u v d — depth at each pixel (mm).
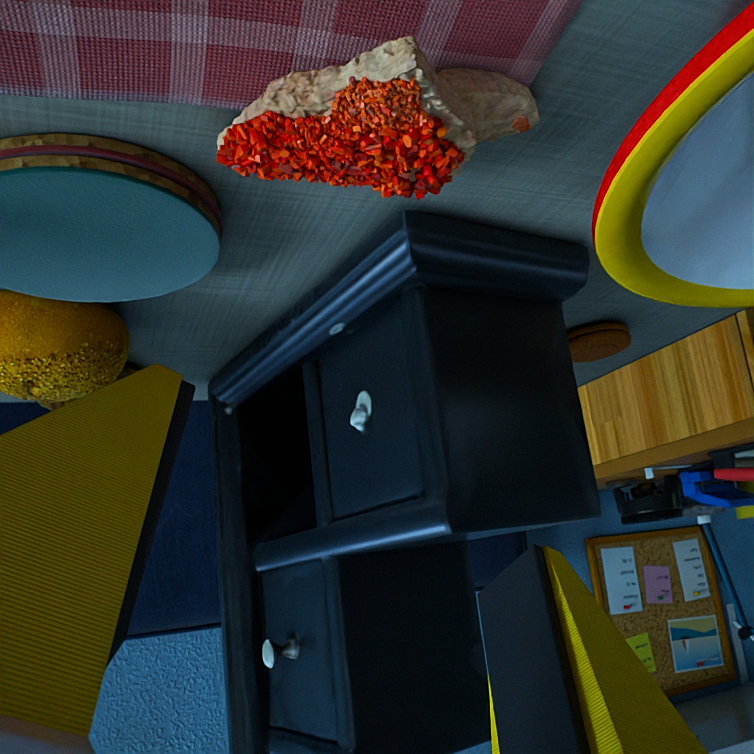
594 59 201
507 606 101
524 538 1345
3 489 56
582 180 265
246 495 423
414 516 277
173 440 75
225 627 406
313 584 357
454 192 262
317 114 185
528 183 263
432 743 338
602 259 215
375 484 310
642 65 206
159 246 249
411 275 277
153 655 1133
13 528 54
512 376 300
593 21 186
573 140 239
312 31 177
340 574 337
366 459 317
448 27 182
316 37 180
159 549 1064
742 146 231
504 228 295
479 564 1275
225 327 364
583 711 84
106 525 60
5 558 52
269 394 420
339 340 341
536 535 1475
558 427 307
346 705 324
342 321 319
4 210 215
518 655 95
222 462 427
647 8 184
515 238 292
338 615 333
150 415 74
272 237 278
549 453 299
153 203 222
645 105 225
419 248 266
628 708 84
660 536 1587
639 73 209
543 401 306
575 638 90
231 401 430
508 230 292
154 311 334
